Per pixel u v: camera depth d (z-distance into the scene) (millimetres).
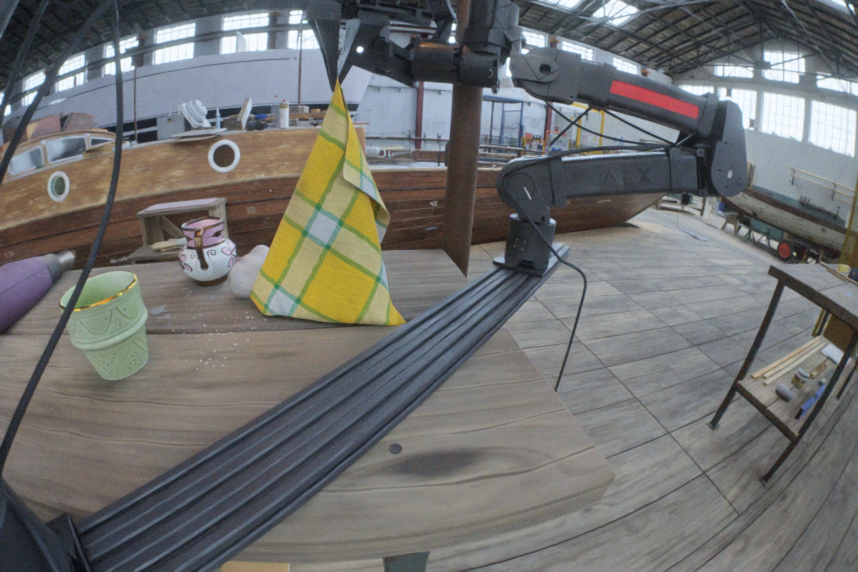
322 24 238
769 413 872
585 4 11260
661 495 916
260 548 147
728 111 274
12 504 51
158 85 7054
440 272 483
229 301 377
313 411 211
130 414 202
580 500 191
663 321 2069
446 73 381
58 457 144
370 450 211
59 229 1676
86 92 5953
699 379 1489
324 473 176
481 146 3268
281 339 317
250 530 140
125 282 258
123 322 221
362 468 197
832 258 3301
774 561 515
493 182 2887
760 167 6300
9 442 64
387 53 332
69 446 156
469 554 802
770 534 618
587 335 1897
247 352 294
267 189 2221
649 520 835
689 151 340
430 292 425
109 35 9255
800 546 504
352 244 326
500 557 789
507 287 401
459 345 289
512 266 447
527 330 1932
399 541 164
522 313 2112
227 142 2559
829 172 4184
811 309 2347
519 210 406
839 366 599
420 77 398
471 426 234
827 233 3127
